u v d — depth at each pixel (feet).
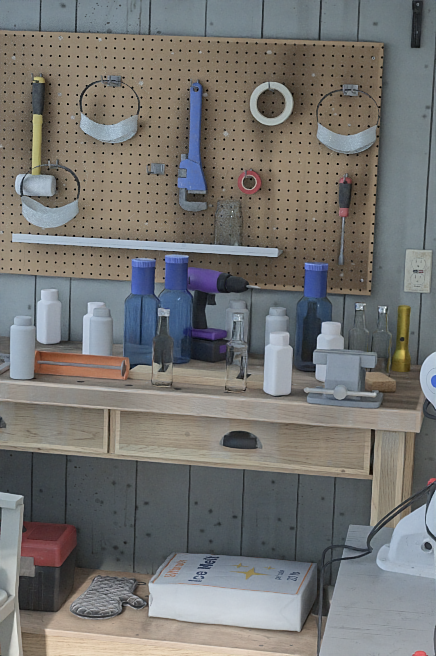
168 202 13.671
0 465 14.426
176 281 13.047
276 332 11.995
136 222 13.753
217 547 14.154
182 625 12.846
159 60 13.495
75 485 14.318
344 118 13.275
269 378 11.970
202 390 12.086
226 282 13.138
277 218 13.513
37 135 13.684
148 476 14.174
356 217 13.384
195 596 12.843
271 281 13.608
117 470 14.220
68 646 12.669
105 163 13.724
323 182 13.391
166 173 13.635
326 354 11.600
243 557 13.583
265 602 12.724
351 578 8.277
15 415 12.408
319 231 13.462
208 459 12.165
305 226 13.478
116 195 13.749
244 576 13.053
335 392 11.427
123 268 13.838
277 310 13.159
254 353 13.815
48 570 12.963
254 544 14.084
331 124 13.303
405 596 8.020
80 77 13.648
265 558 13.570
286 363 11.944
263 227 13.548
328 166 13.363
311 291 12.913
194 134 13.428
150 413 12.196
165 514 14.199
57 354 12.511
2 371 12.493
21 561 12.962
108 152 13.703
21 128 13.817
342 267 13.473
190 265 13.721
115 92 13.610
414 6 12.516
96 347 12.784
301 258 13.527
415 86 13.201
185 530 14.186
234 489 14.041
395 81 13.226
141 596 13.519
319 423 11.767
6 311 14.187
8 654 11.924
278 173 13.452
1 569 11.822
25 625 12.713
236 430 12.087
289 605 12.686
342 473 12.029
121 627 12.748
